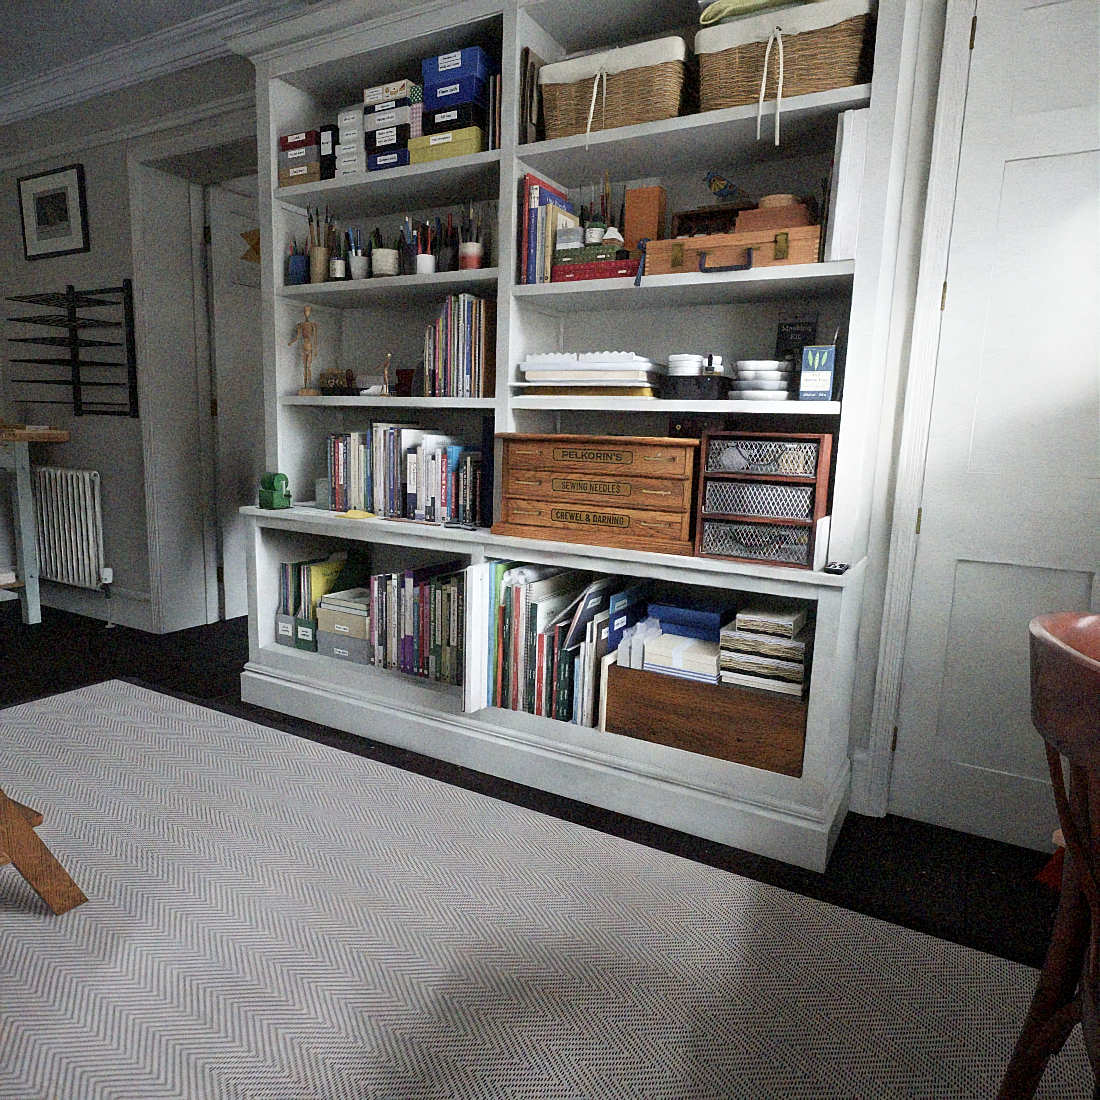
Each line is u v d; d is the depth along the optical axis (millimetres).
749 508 1770
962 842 1881
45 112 3405
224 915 1504
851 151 1614
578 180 2192
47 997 1278
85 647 3218
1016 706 1827
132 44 2933
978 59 1696
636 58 1830
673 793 1886
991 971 1416
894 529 1879
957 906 1621
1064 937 849
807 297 1951
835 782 1873
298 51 2332
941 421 1820
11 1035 1198
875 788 1982
